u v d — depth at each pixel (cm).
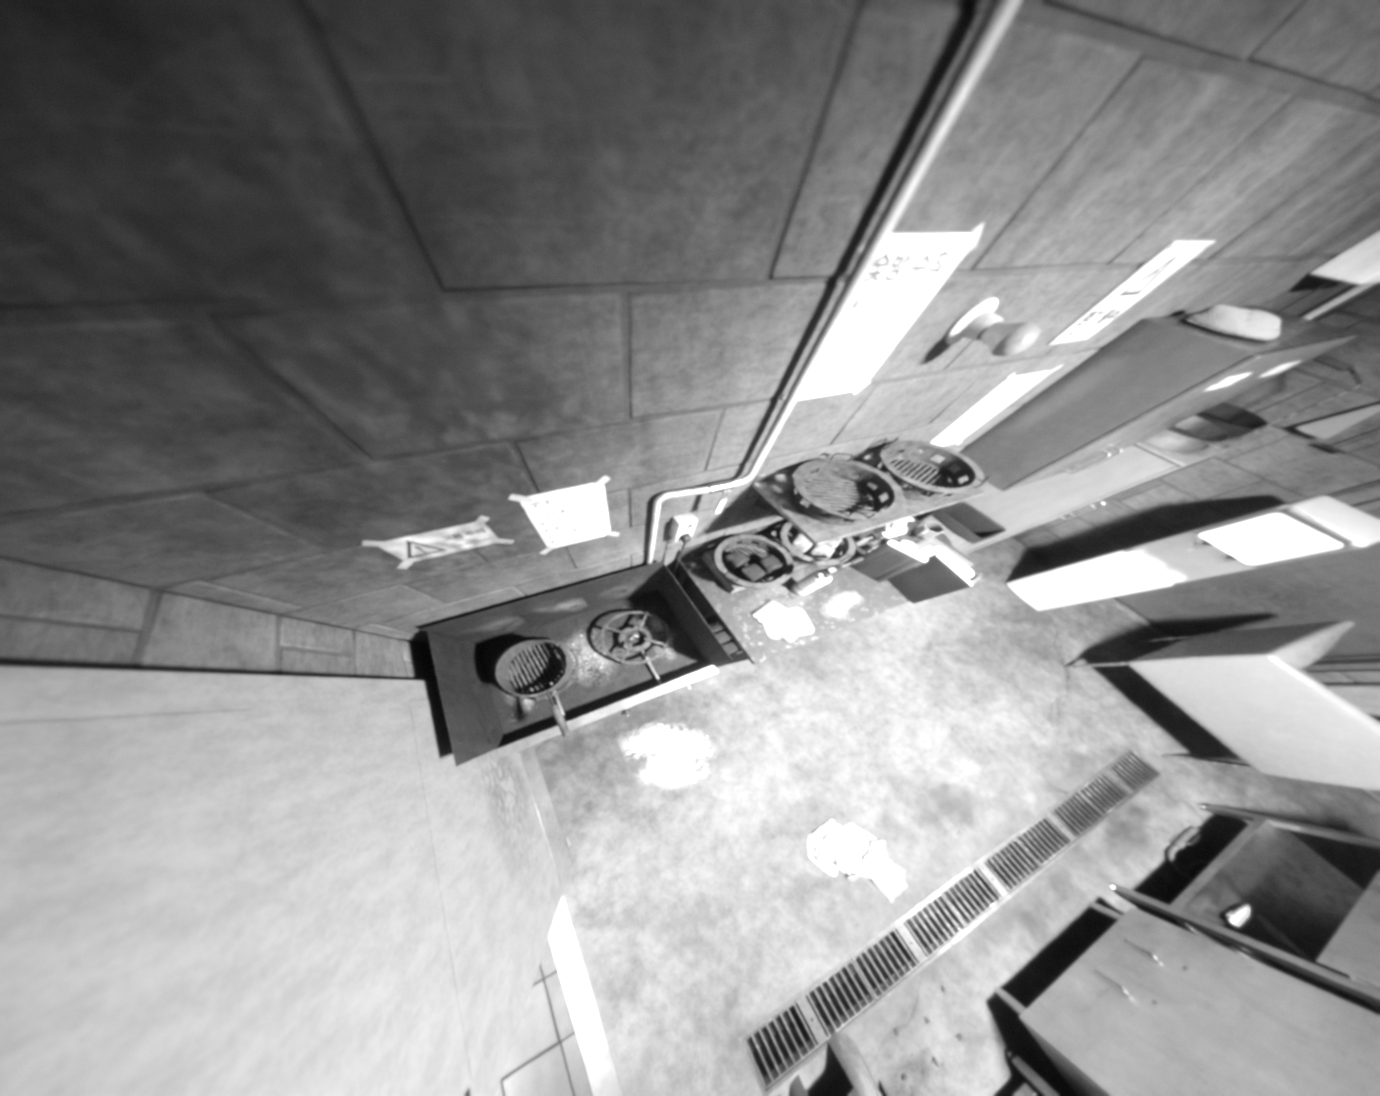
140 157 20.1
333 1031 42.0
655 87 24.4
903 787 156.0
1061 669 196.6
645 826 141.2
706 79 24.9
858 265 40.5
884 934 127.5
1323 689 125.6
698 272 36.9
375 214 25.3
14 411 28.1
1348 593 159.1
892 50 26.7
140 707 40.0
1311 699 127.6
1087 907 135.9
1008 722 176.7
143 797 36.6
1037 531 242.8
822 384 62.1
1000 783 159.8
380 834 61.1
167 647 49.1
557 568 97.4
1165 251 60.9
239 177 21.9
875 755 163.1
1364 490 141.4
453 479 52.2
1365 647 161.5
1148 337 82.5
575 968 117.2
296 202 23.5
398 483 49.2
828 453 90.2
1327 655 171.1
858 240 39.8
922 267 46.3
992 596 224.2
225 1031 34.1
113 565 45.0
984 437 119.6
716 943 123.0
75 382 27.8
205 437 34.9
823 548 117.2
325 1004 42.5
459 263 29.4
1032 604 219.7
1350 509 134.6
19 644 36.9
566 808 142.9
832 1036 112.1
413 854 65.6
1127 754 171.5
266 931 40.7
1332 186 61.2
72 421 30.0
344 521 52.3
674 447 64.1
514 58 21.4
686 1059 107.7
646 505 81.3
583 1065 105.7
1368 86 44.8
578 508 71.7
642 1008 113.1
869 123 30.4
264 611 69.4
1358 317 128.6
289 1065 37.2
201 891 37.2
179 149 20.3
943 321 58.0
